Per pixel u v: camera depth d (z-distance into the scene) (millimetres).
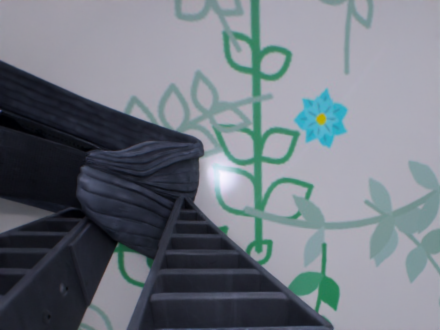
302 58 212
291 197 235
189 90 206
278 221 238
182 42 198
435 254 267
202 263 99
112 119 197
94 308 232
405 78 226
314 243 247
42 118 192
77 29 188
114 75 197
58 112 193
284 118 220
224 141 217
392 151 238
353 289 263
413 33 219
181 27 196
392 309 274
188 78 204
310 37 209
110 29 191
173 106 207
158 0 191
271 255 244
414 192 250
